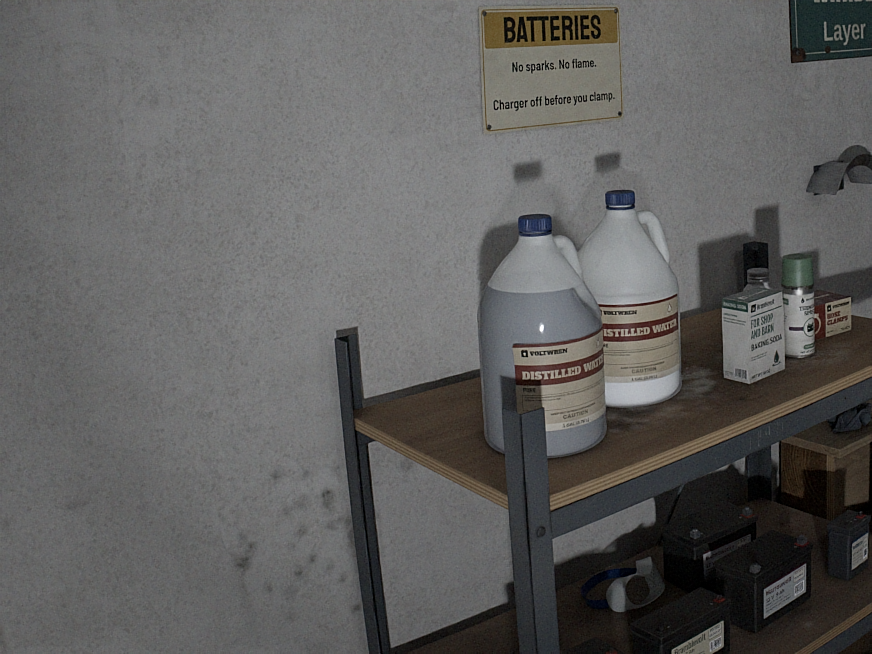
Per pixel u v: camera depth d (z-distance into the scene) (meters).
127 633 1.282
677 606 1.517
